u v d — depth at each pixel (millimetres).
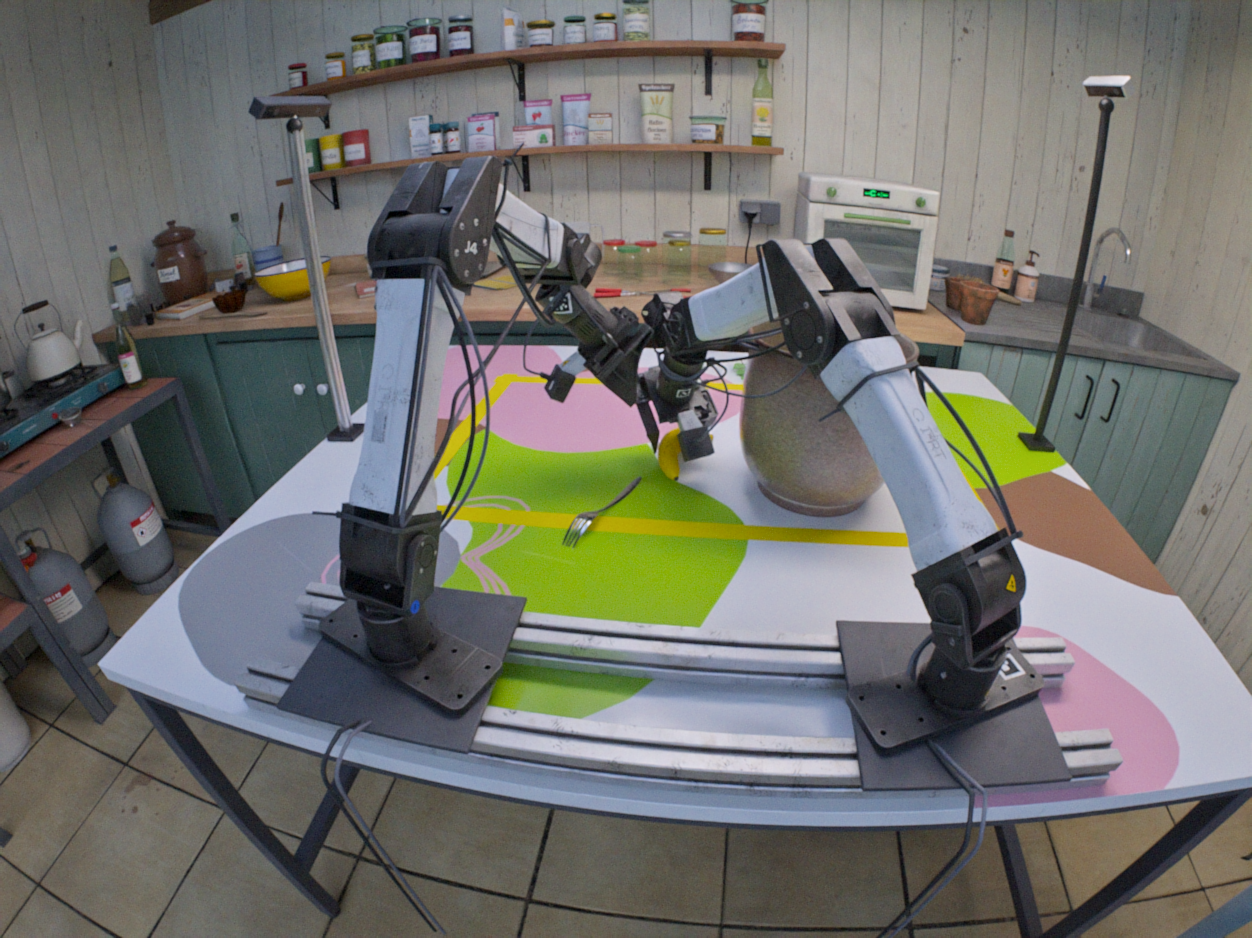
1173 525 1483
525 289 590
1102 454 1416
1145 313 1634
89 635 1465
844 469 729
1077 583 652
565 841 1165
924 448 450
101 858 971
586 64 1642
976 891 964
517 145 1636
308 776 1271
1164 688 485
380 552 475
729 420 1083
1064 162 1502
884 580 690
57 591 1356
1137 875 521
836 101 1580
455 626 580
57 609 1361
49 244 1481
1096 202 746
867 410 486
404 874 1074
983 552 409
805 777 432
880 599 661
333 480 925
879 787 406
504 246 542
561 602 679
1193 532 1383
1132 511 1481
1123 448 1392
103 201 1672
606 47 1462
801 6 1445
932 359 1434
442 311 483
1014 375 1366
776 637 566
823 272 550
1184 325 1429
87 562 1749
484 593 624
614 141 1761
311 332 1650
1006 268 1639
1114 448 1399
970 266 1739
